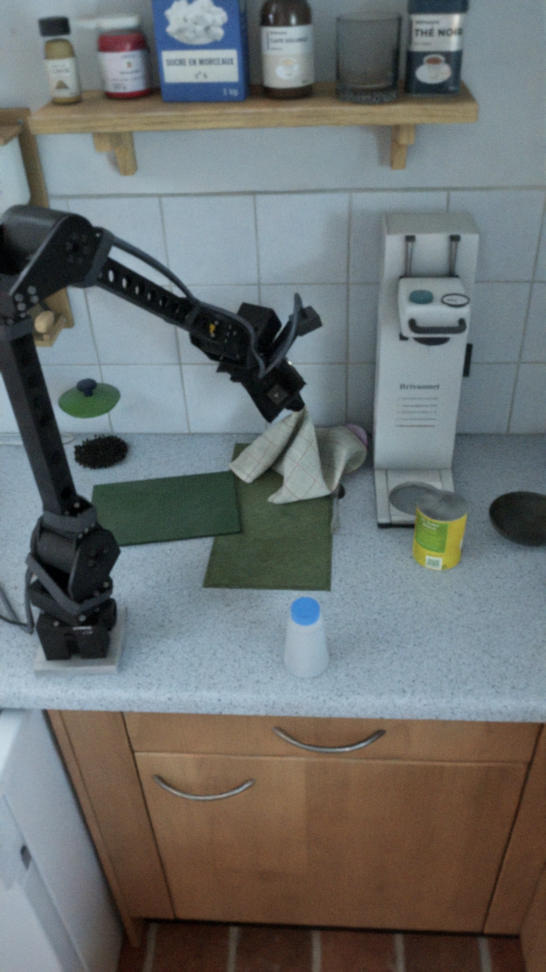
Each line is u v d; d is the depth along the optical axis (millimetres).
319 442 1457
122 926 1639
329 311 1367
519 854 1312
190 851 1372
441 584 1191
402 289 1128
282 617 1151
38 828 1156
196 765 1206
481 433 1504
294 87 1051
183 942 1645
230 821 1302
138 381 1478
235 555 1258
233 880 1429
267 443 1395
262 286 1347
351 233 1281
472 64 1127
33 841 1136
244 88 1061
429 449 1362
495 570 1211
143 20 1117
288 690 1047
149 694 1054
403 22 1099
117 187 1266
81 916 1359
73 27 1128
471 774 1176
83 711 1138
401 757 1160
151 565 1250
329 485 1373
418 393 1295
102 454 1477
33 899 1139
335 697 1037
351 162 1221
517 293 1326
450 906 1442
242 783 1215
